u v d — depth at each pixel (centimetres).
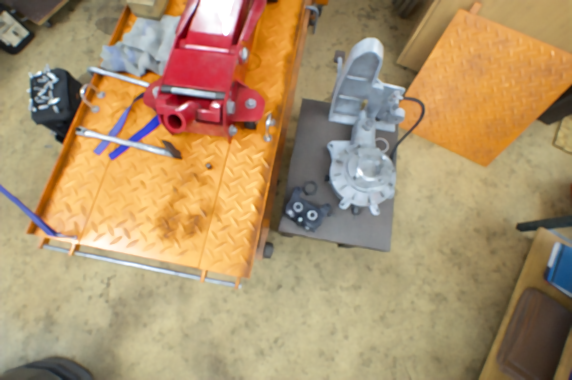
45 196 66.7
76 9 155.2
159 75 77.4
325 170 82.9
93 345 107.4
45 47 147.8
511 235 118.6
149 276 114.6
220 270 62.6
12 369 95.7
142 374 104.6
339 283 113.5
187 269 115.3
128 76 77.2
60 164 69.4
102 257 64.5
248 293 112.6
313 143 85.3
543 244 105.7
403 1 152.7
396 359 105.6
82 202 67.2
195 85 59.2
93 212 66.5
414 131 131.3
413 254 116.6
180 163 69.9
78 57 145.8
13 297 112.4
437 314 110.0
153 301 111.9
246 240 64.4
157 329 109.0
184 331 108.7
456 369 104.5
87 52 146.7
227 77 59.7
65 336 108.3
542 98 104.9
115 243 64.4
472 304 110.9
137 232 65.1
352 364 105.2
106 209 66.7
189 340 107.8
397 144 81.4
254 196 67.4
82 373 99.9
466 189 124.5
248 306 111.2
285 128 121.0
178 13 83.6
